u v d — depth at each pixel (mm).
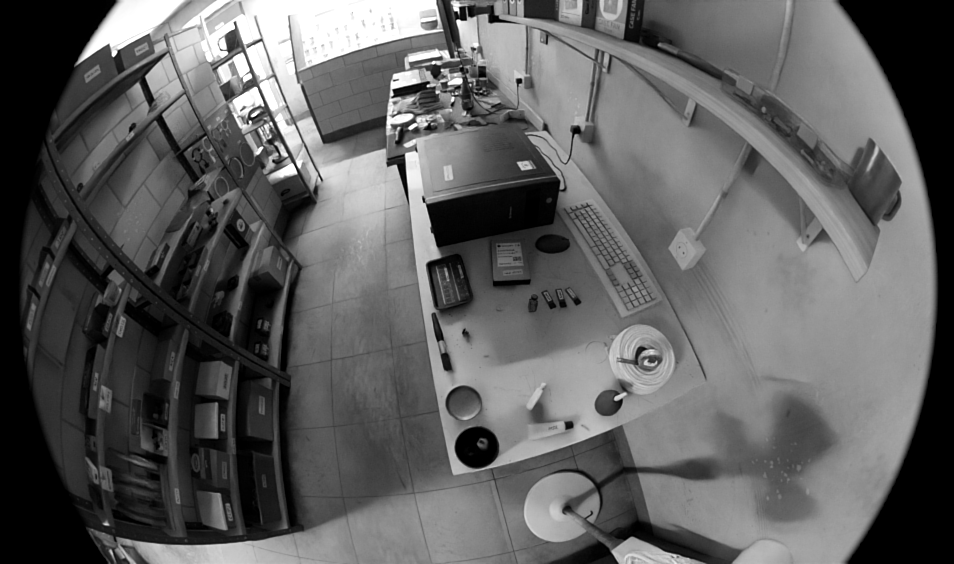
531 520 1017
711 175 459
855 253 66
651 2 354
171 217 888
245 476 982
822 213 94
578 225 853
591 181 1014
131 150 497
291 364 1530
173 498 364
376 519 1053
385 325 1651
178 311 714
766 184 319
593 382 617
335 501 1094
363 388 1445
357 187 2436
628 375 563
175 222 832
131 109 396
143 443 399
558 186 757
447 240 844
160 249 677
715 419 543
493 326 714
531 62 1132
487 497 1118
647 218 747
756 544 127
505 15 535
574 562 879
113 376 391
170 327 745
